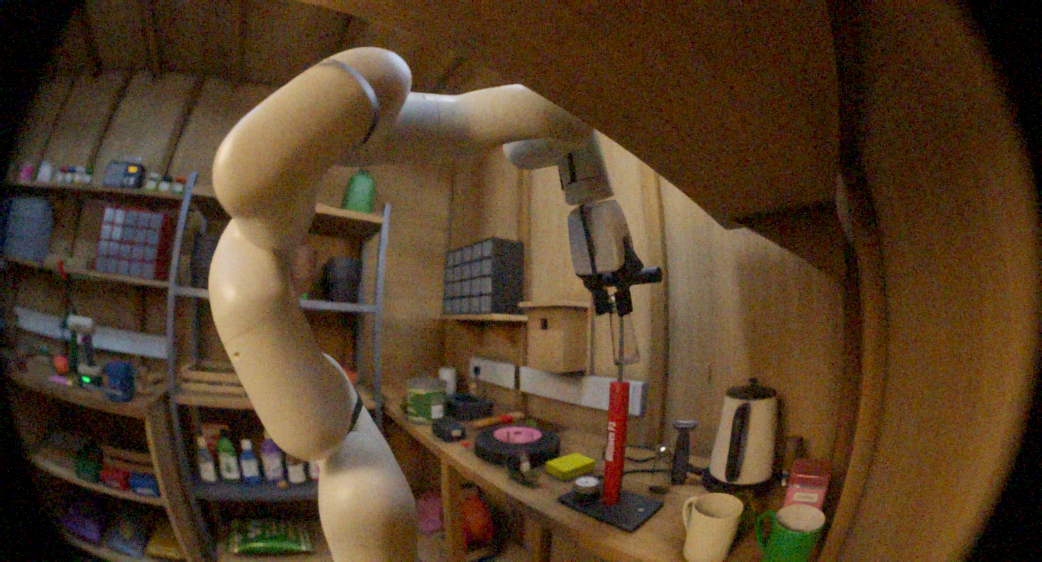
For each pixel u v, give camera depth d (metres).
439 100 0.313
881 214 0.244
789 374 0.596
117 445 0.484
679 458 0.585
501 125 0.330
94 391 0.364
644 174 0.946
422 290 1.864
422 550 1.073
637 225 1.000
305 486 0.996
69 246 0.433
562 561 1.033
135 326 0.756
